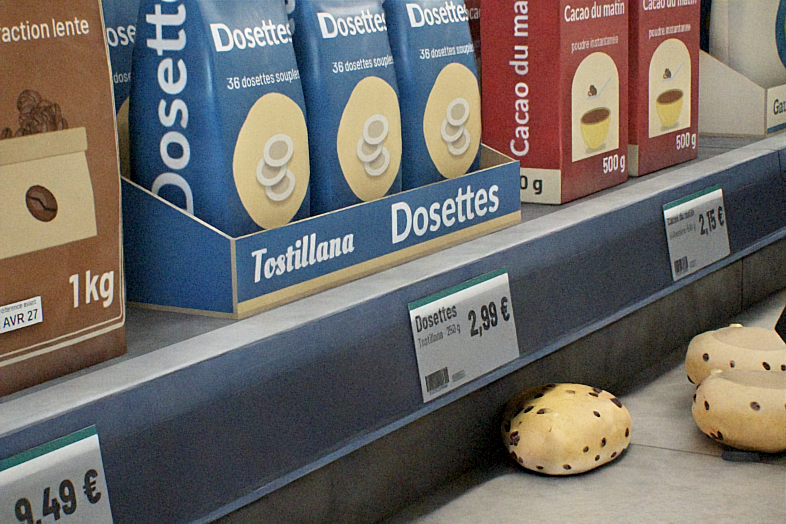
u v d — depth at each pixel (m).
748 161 1.469
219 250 0.923
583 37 1.278
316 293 0.985
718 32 1.644
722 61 1.647
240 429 0.856
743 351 1.245
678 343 1.449
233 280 0.922
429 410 0.994
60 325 0.808
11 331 0.780
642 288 1.271
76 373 0.820
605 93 1.321
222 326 0.909
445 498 1.091
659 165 1.427
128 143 0.998
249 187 0.952
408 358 0.992
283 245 0.955
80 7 0.811
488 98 1.281
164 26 0.936
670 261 1.312
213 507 0.828
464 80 1.147
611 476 1.126
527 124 1.269
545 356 1.231
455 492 1.102
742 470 1.132
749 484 1.104
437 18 1.126
